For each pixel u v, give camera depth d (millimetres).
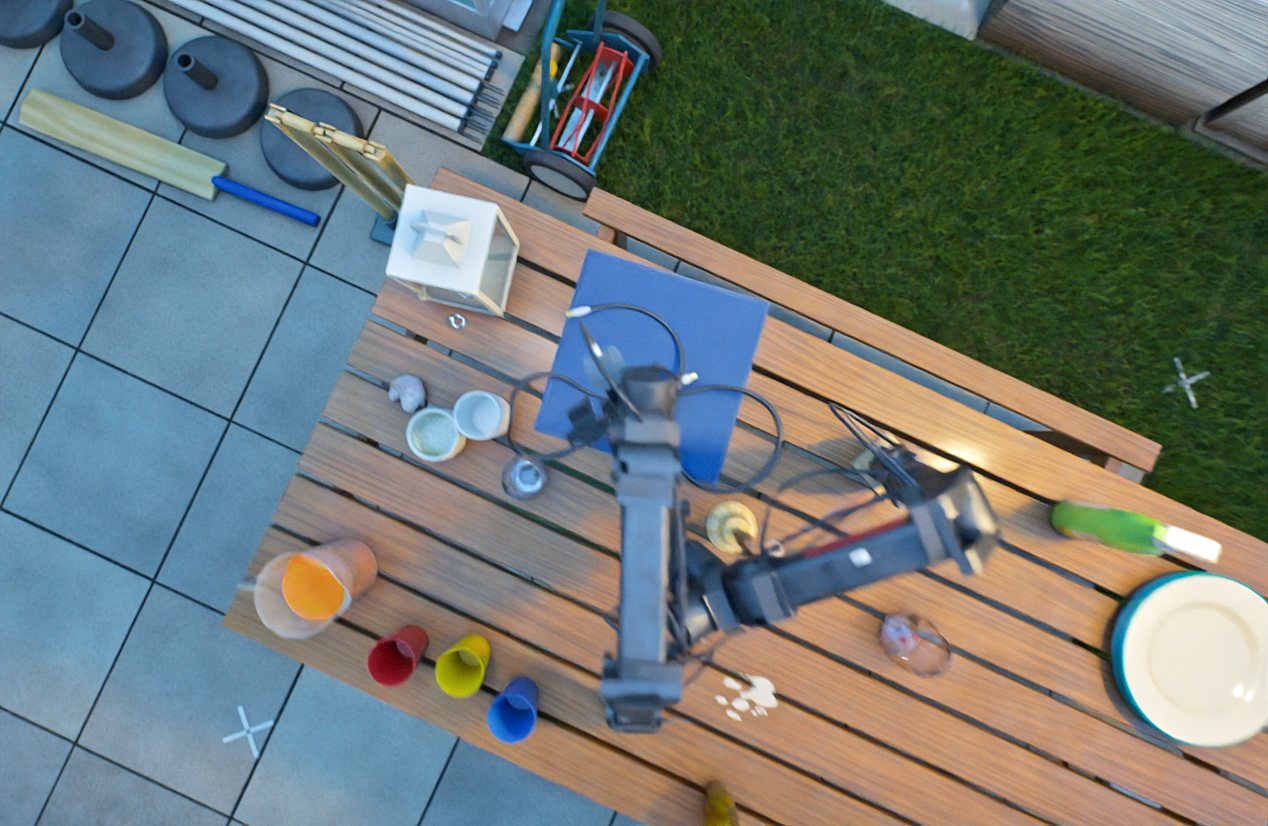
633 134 1960
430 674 1176
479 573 1182
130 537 1919
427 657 1178
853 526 1184
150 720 1900
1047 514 1185
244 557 1916
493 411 1187
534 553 1183
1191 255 1945
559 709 1174
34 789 1893
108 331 1940
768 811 1167
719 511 1175
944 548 745
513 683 1135
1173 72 1790
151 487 1924
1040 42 1888
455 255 981
